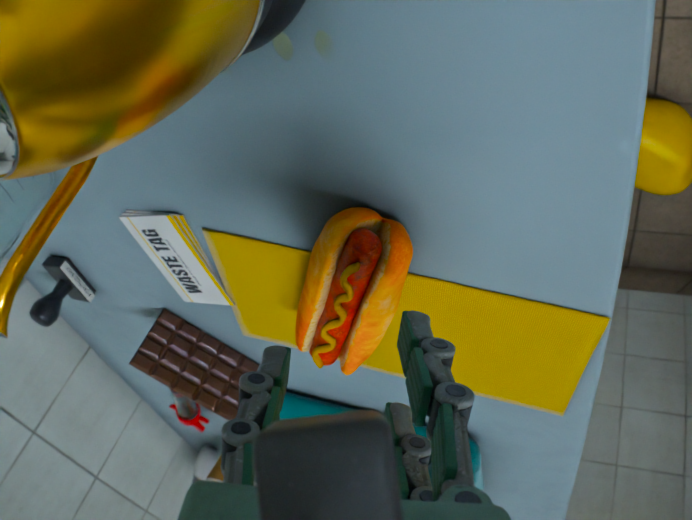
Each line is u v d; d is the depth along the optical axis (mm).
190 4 172
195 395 545
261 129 331
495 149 284
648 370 1288
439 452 182
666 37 1012
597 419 1243
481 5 229
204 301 509
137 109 183
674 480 1098
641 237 1414
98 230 494
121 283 562
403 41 255
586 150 264
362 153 318
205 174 381
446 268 369
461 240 344
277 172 355
